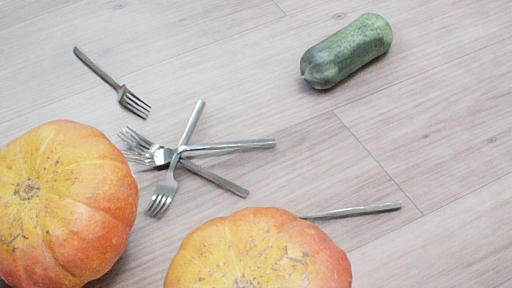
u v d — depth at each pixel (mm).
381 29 1072
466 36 1128
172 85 1087
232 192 956
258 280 734
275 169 977
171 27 1172
